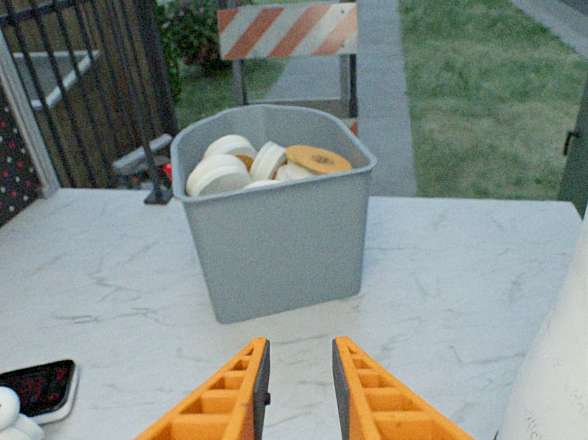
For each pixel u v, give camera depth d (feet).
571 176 6.579
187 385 2.355
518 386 1.037
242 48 7.031
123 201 3.993
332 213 2.413
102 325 2.751
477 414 2.123
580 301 0.840
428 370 2.341
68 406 2.213
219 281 2.483
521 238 3.208
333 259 2.603
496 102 12.022
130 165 4.709
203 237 2.299
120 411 2.252
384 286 2.885
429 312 2.676
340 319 2.673
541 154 9.545
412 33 19.820
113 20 3.222
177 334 2.653
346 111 7.203
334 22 6.800
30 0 5.226
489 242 3.193
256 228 2.344
